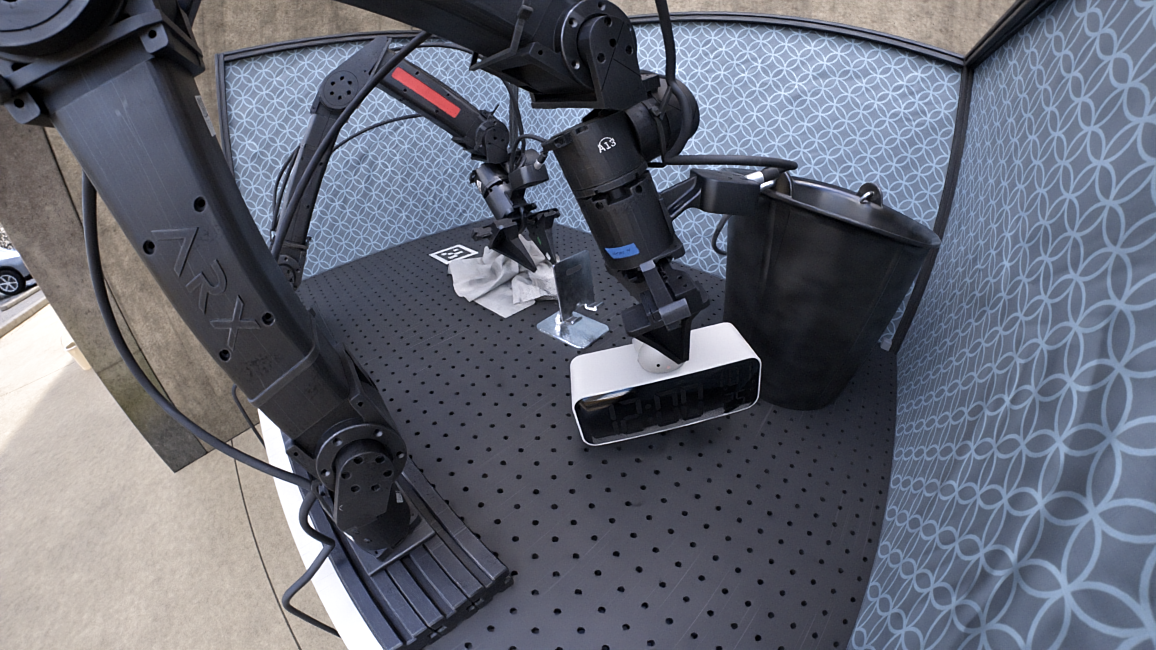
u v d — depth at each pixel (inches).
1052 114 4.15
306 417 5.71
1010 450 4.61
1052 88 3.94
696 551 10.96
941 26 11.93
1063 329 3.73
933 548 5.99
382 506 7.27
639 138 8.79
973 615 2.98
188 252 3.14
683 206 9.98
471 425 15.73
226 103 15.23
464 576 8.46
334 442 6.24
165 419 30.61
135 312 24.52
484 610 8.72
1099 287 2.69
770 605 8.75
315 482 6.73
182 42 2.07
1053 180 4.44
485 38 5.82
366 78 13.47
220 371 40.04
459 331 22.12
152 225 2.50
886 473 12.93
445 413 16.19
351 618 7.32
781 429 16.05
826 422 16.29
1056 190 4.32
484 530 11.37
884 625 5.72
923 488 8.76
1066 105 3.47
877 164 18.68
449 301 25.27
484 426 15.76
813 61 18.43
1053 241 4.48
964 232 12.43
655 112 8.68
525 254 21.46
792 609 8.45
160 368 29.46
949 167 14.53
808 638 7.34
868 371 19.93
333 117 13.80
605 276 29.83
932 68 12.75
